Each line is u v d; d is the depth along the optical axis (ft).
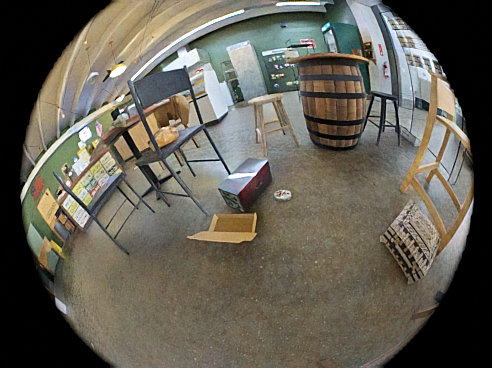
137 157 3.581
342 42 4.639
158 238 2.615
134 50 5.778
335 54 1.393
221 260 1.946
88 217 4.608
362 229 1.562
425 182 1.305
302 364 0.493
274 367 0.551
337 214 1.920
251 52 9.403
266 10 5.970
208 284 1.675
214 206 2.906
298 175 2.868
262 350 0.801
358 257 1.312
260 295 1.413
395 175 1.887
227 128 7.100
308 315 1.033
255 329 1.060
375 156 2.498
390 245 1.093
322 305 1.067
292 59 2.068
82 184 4.404
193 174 4.102
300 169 2.991
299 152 3.501
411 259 0.657
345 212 1.886
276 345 0.825
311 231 1.884
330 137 2.852
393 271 0.875
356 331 0.580
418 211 0.839
